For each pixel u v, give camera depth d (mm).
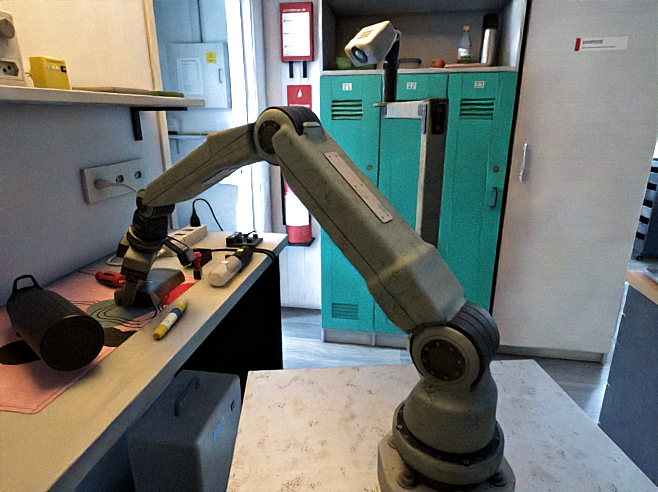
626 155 1924
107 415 559
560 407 728
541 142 1966
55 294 728
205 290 949
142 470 1105
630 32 1787
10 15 708
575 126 1924
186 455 1064
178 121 3718
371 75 1977
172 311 810
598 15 1788
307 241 2601
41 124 960
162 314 837
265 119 541
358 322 2367
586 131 1922
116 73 1200
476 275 2173
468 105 1954
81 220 1092
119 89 965
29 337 630
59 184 1017
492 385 515
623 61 1821
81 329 626
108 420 550
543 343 2251
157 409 1168
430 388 498
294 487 574
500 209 2057
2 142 869
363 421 695
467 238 2126
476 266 2160
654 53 1795
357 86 2002
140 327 783
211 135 601
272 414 713
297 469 603
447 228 2127
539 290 2171
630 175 1945
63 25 1009
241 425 688
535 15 1825
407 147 2045
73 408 573
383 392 767
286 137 522
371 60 845
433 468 490
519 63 1952
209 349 1530
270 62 2465
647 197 3705
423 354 485
